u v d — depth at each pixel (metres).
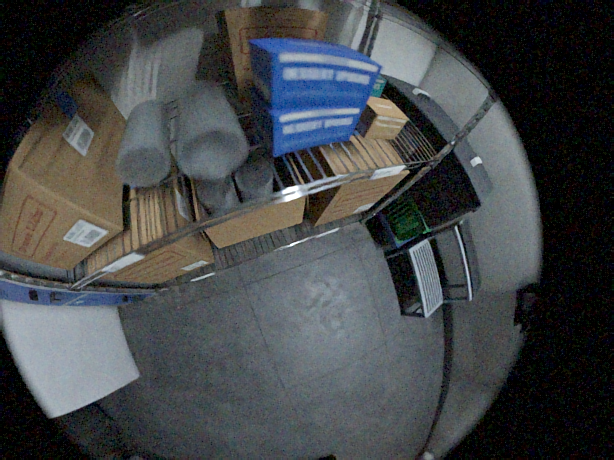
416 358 0.666
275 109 0.182
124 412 0.589
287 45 0.103
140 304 0.800
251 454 0.552
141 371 0.705
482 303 0.361
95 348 0.482
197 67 0.276
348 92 0.161
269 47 0.099
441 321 0.701
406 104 0.307
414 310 0.684
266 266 0.831
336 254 0.832
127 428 0.530
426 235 0.746
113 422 0.507
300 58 0.108
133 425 0.557
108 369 0.489
